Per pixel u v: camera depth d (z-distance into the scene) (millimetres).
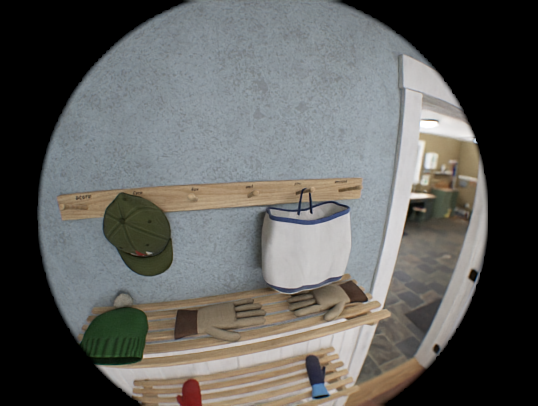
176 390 667
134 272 563
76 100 394
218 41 437
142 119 453
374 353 1698
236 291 665
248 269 650
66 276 513
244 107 501
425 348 1465
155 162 490
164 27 396
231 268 634
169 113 464
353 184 622
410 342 1750
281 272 535
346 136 590
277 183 562
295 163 578
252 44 456
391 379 1408
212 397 654
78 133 421
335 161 606
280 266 529
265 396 664
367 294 619
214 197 532
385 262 773
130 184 491
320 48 494
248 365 800
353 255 740
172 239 561
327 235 515
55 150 413
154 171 496
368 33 504
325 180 594
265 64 479
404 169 658
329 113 556
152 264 517
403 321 2028
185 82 451
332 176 619
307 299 587
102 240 513
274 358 822
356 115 576
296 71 501
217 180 541
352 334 903
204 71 453
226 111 494
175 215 543
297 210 583
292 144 559
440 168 5324
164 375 717
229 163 535
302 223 491
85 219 486
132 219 390
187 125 483
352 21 483
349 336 902
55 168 427
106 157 457
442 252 3448
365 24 492
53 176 430
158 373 707
